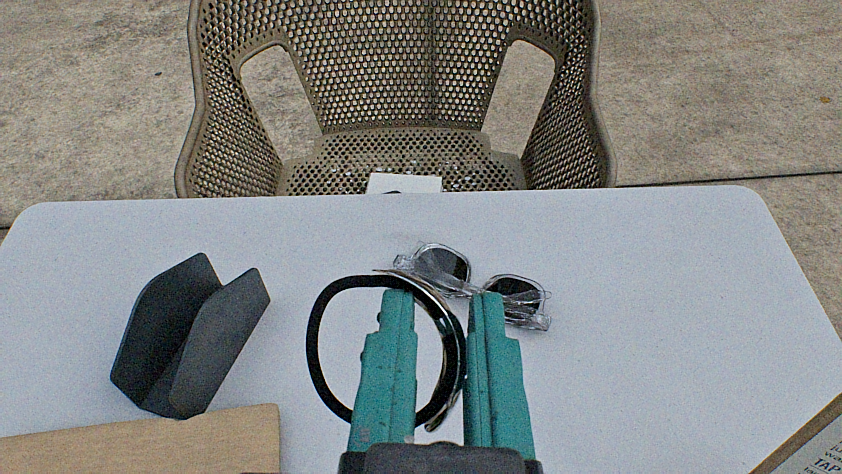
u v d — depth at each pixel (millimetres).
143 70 1971
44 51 2050
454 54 997
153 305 419
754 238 533
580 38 857
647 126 1755
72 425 428
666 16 2151
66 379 452
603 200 566
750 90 1861
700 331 472
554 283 504
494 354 173
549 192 574
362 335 473
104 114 1821
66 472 395
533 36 935
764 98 1834
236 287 432
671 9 2182
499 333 182
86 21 2175
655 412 429
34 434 413
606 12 2174
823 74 1910
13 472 398
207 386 427
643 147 1695
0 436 424
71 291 505
